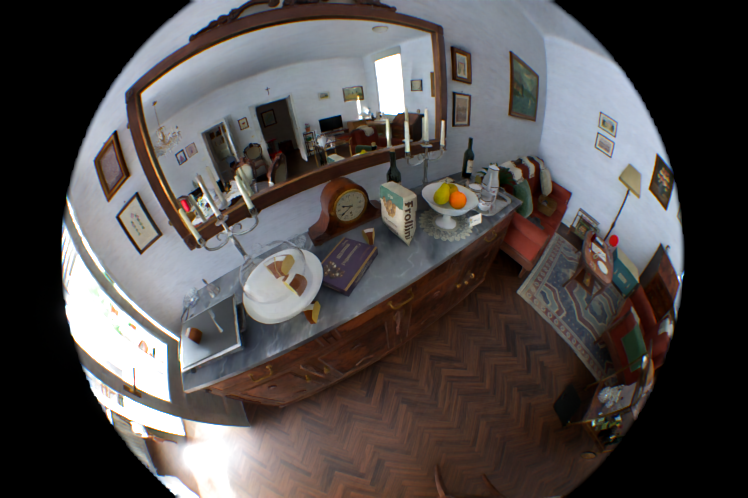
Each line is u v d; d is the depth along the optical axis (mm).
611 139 656
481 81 813
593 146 1029
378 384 1153
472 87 826
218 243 684
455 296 1304
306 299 529
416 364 1226
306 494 488
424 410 977
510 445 601
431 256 723
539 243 1205
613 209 1086
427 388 1087
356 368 1127
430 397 1037
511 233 1472
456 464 627
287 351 528
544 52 681
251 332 558
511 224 1415
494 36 530
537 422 643
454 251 729
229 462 545
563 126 1335
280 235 856
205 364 430
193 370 398
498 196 993
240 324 555
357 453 788
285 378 706
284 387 771
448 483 518
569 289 1338
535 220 1503
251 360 484
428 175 1135
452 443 759
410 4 320
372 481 614
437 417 924
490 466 528
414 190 1082
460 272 1026
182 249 575
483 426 792
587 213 1501
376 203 931
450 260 833
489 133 1181
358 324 713
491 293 1536
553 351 1000
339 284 629
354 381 1181
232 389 555
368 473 666
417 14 379
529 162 1613
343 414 1007
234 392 578
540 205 1583
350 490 553
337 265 690
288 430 895
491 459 572
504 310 1394
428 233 815
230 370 451
